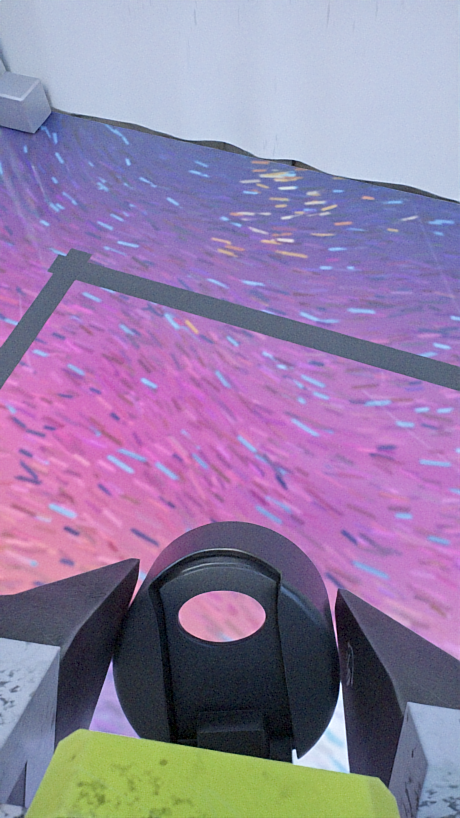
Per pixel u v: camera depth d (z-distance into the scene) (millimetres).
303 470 361
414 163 466
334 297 429
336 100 438
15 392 396
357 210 473
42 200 492
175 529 345
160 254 456
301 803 50
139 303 432
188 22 433
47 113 545
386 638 110
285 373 397
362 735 103
